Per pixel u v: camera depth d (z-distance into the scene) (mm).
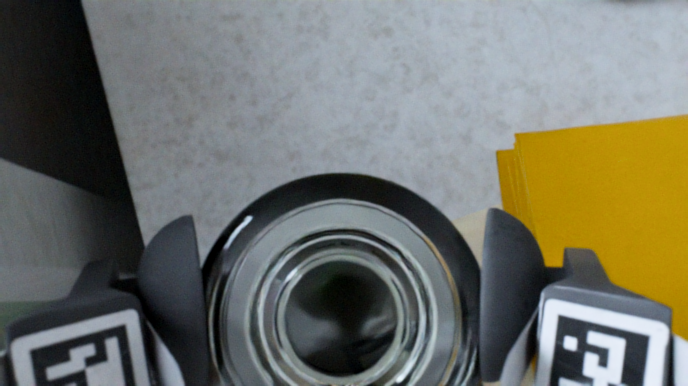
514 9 213
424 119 204
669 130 174
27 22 333
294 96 205
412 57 209
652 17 213
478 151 202
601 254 167
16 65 301
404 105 205
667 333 78
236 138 202
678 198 170
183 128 203
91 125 383
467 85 207
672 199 170
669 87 208
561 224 170
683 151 172
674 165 172
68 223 207
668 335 78
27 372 77
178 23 210
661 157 172
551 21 212
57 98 341
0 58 286
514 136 183
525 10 213
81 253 210
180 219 115
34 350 78
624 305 81
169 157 201
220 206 198
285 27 211
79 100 376
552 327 88
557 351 87
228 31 210
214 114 204
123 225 263
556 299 88
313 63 208
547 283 112
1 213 166
